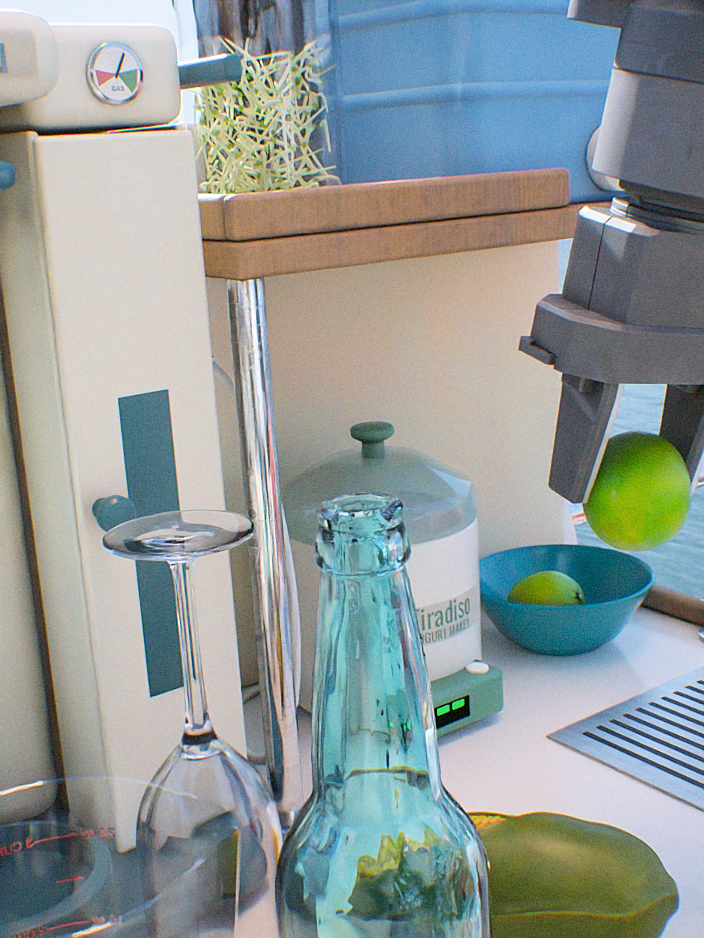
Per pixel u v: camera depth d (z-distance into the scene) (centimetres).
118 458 57.7
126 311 56.7
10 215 56.6
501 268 92.5
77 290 55.1
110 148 54.9
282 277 81.2
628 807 67.2
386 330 87.1
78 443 56.4
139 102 55.7
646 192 50.3
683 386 55.5
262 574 63.2
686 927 56.8
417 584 74.2
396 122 70.6
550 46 69.5
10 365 62.4
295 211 59.8
